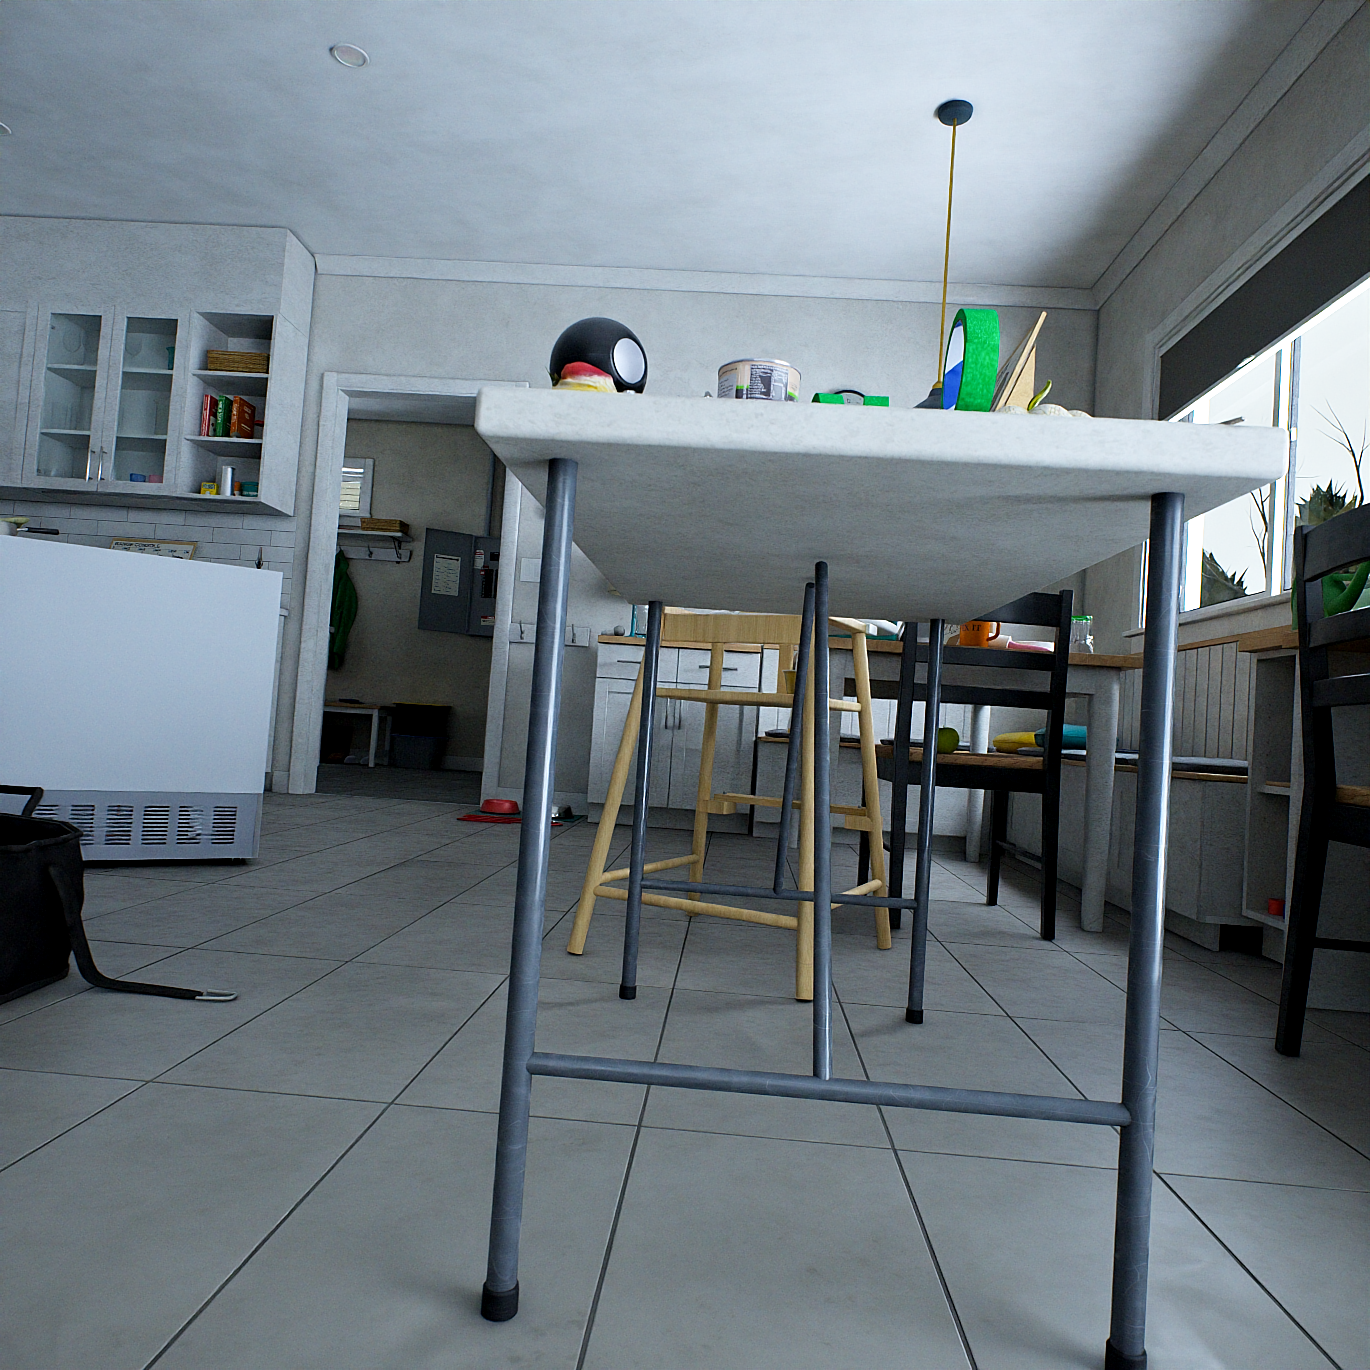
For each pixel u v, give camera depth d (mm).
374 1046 1364
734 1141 1134
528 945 784
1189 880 2517
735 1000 1718
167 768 2612
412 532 7654
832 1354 757
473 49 3298
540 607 799
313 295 4952
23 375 4659
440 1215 924
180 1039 1339
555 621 796
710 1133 1152
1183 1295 875
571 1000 1649
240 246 4659
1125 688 4041
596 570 4816
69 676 2491
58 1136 1033
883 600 1506
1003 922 2653
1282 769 2439
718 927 2329
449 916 2244
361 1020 1471
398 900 2385
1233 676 3161
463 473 7656
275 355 4618
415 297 4925
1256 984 2122
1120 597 4229
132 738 2568
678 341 4850
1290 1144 1240
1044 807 2507
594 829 4181
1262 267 3228
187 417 4635
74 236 4701
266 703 2746
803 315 4826
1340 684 1523
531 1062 783
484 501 7638
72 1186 930
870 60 3217
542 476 868
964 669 2664
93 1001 1473
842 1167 1085
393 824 3873
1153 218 4019
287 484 4822
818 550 1129
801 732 4010
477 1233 896
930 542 1039
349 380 4906
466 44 3275
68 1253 821
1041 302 4759
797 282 4793
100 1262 811
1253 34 2985
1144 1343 799
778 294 4829
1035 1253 930
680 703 4318
